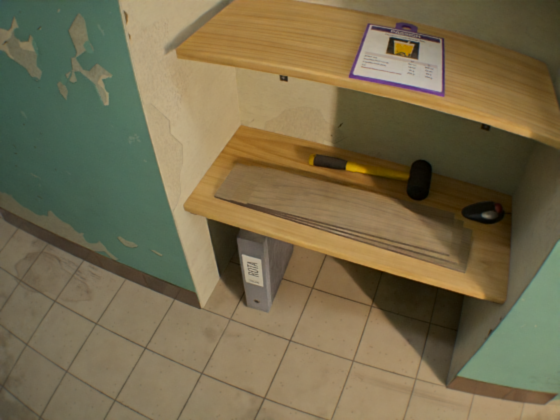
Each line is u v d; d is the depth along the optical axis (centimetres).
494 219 99.6
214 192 110.9
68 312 138.2
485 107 64.9
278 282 141.2
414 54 75.0
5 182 137.8
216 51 77.9
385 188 109.9
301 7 90.8
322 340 130.5
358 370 123.2
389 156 115.7
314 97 111.9
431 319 132.8
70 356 127.1
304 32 82.0
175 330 134.1
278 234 101.5
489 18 77.4
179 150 100.2
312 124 118.8
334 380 121.5
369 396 117.4
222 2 97.5
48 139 104.4
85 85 83.6
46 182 122.2
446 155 107.7
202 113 105.3
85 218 127.4
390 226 98.7
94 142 96.7
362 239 98.5
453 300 136.8
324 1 91.3
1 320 134.6
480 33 81.0
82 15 69.9
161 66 83.4
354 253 97.0
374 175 113.1
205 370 125.0
